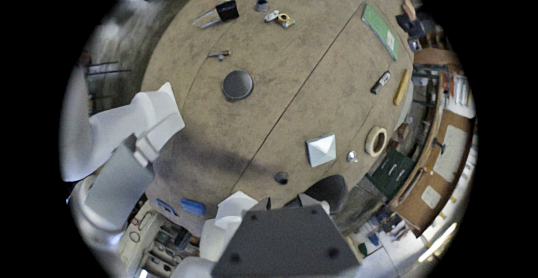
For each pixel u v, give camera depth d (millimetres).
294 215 80
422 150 374
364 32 130
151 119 135
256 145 251
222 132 235
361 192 1673
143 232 733
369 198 1883
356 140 264
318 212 76
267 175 286
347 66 184
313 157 252
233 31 148
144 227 823
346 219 2161
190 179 284
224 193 308
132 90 673
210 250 241
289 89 208
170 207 348
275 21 142
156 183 296
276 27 150
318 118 234
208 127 228
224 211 270
